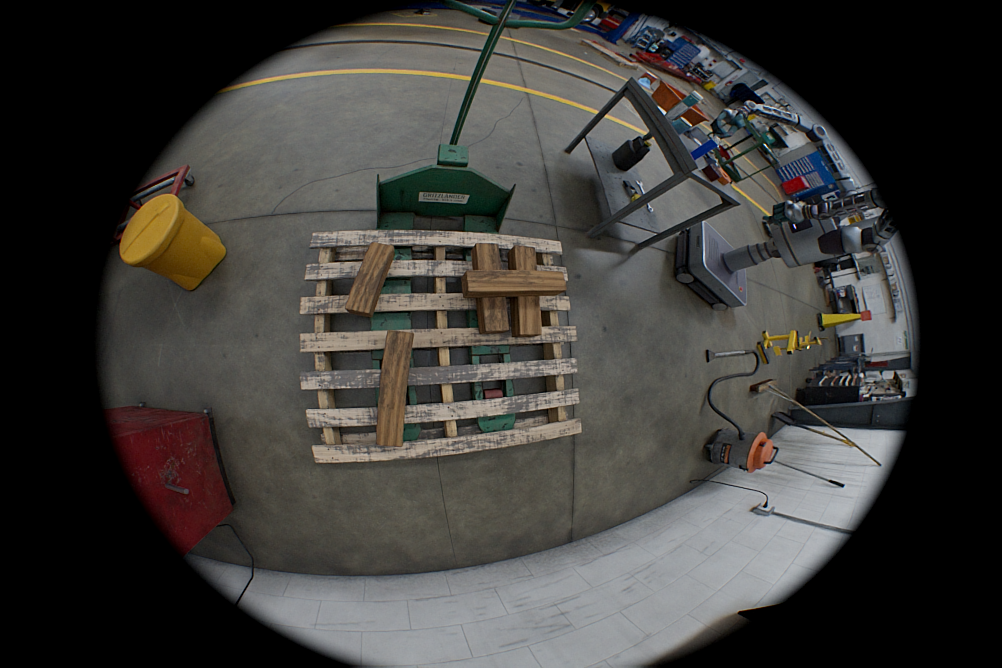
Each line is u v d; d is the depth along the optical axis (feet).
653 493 4.693
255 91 2.527
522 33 6.108
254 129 2.701
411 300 3.203
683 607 1.694
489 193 3.227
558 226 4.557
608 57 8.236
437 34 4.470
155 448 1.190
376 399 3.095
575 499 4.079
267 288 2.927
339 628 1.428
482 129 4.343
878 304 11.053
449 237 3.439
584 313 4.485
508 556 3.563
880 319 11.001
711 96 17.051
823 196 13.961
